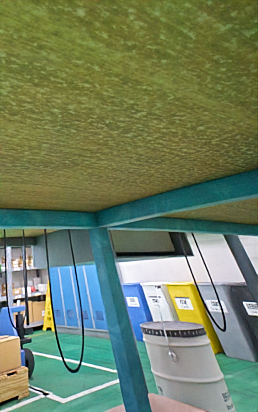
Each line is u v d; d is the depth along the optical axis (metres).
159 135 0.337
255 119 0.318
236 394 2.105
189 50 0.206
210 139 0.360
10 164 0.380
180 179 0.520
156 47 0.199
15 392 2.221
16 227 0.614
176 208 0.574
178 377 1.480
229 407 1.443
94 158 0.389
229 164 0.458
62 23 0.171
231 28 0.190
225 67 0.228
